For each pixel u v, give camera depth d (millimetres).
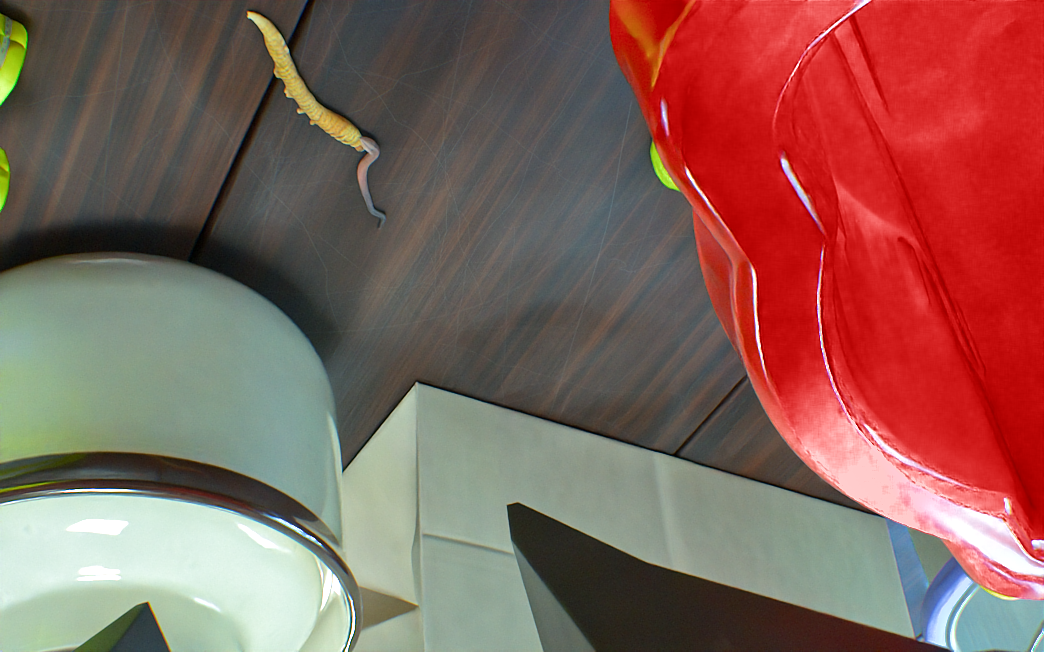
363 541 438
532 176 359
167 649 171
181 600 310
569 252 382
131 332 320
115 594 303
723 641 107
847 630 103
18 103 319
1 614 304
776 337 175
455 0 315
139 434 301
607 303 400
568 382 425
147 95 322
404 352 403
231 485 303
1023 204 273
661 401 439
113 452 296
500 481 410
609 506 432
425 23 319
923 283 237
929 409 216
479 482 405
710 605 116
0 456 295
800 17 138
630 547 428
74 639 294
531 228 373
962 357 235
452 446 407
